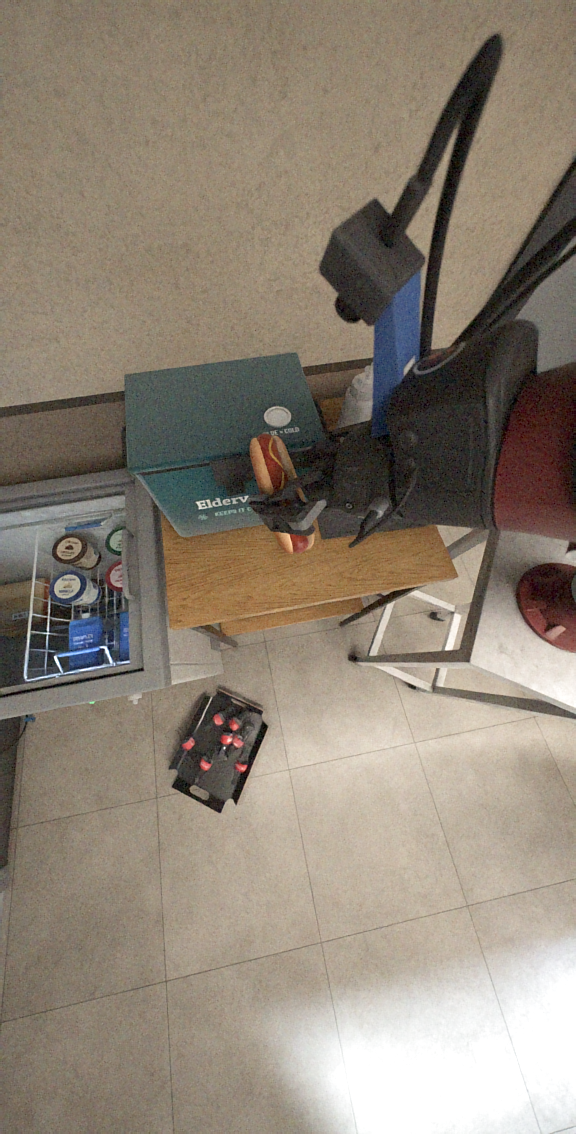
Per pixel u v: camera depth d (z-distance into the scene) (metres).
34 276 0.402
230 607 0.557
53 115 0.294
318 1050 0.956
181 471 0.412
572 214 0.436
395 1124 0.902
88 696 0.555
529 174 0.395
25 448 0.663
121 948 1.043
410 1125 0.902
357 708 1.308
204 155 0.334
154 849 1.139
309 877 1.107
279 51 0.285
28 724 1.293
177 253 0.406
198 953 1.037
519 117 0.349
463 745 1.255
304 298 0.485
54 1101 0.922
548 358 1.285
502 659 0.565
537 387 0.122
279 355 0.465
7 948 1.044
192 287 0.444
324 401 0.660
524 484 0.126
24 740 1.272
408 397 0.141
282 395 0.435
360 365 0.619
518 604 0.600
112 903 1.085
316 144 0.340
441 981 1.009
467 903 1.079
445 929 1.055
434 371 0.134
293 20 0.272
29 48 0.263
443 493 0.155
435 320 0.558
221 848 1.139
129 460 0.395
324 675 1.357
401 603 1.473
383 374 0.148
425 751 1.248
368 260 0.114
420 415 0.138
